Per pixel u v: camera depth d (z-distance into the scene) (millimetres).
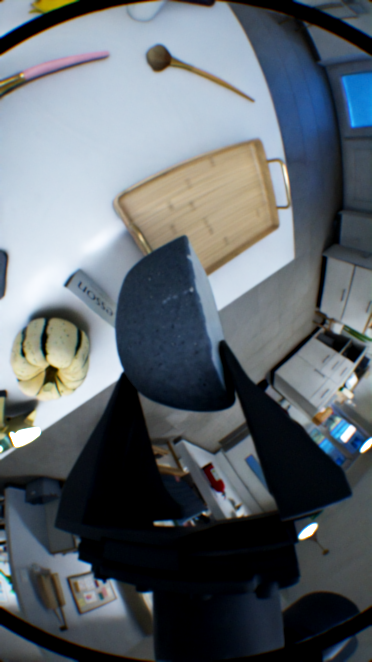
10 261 176
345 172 1271
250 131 214
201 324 77
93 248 224
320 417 2102
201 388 73
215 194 255
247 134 216
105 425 78
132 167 189
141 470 85
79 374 219
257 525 58
